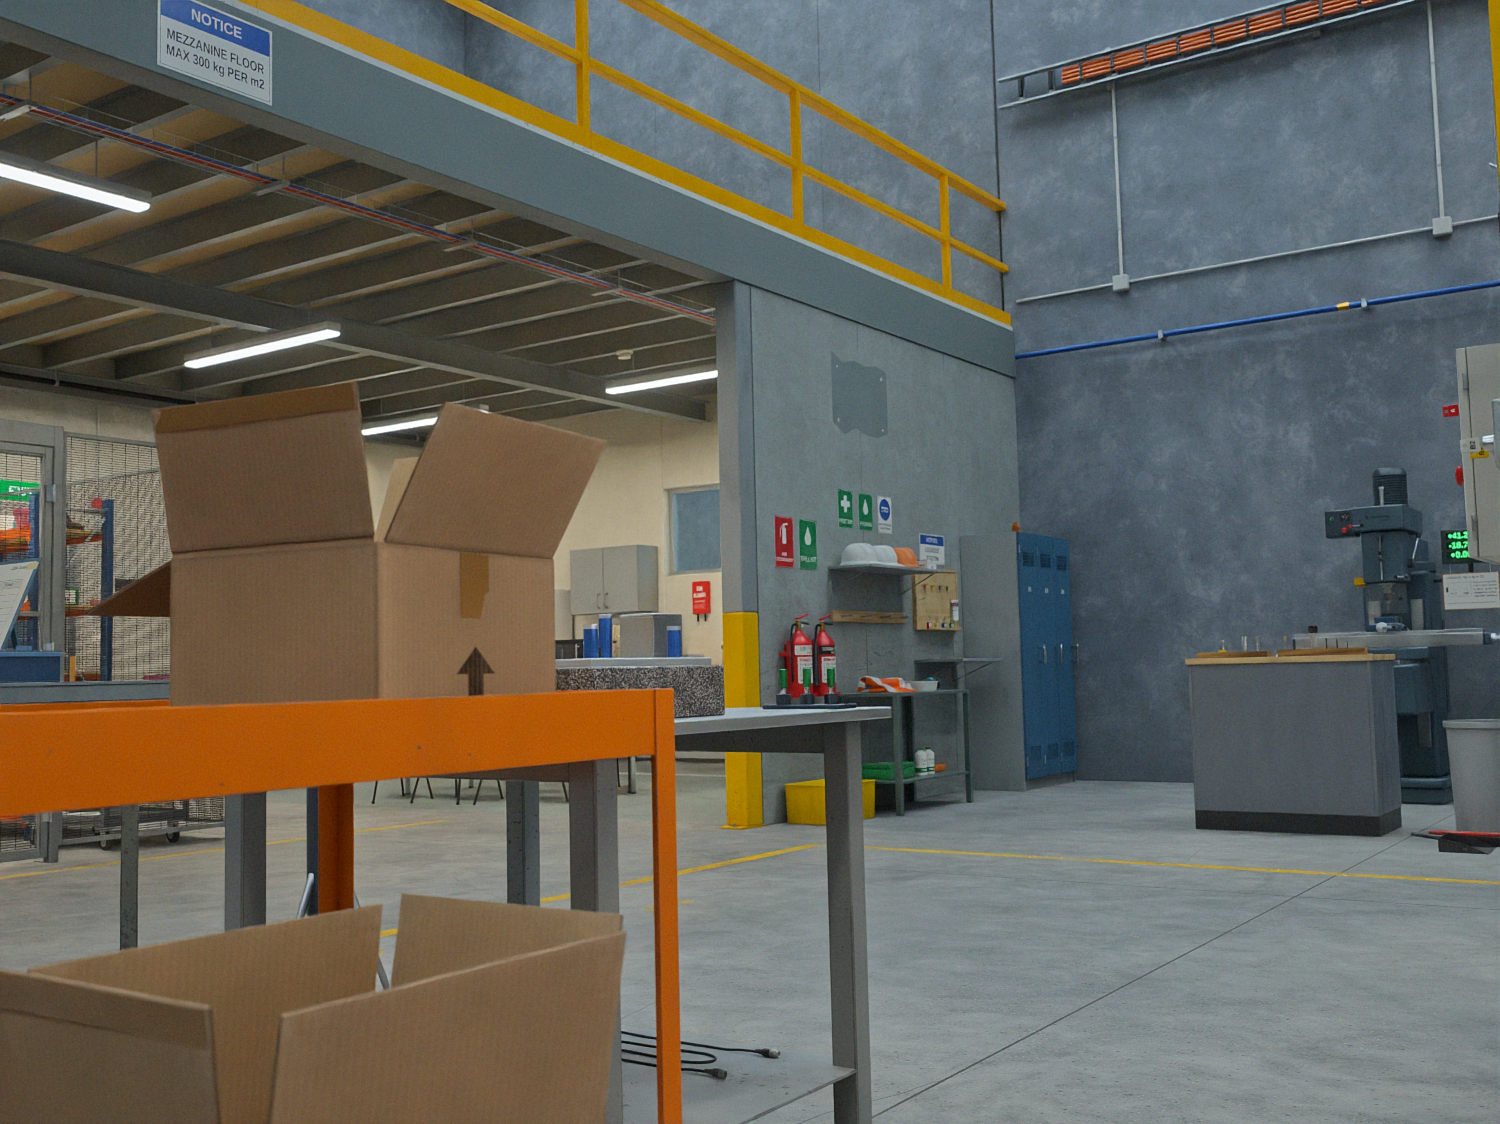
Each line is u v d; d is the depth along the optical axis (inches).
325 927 49.55
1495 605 346.35
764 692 328.70
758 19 514.39
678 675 87.85
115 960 43.27
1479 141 379.67
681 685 88.02
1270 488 405.48
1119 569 429.05
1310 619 397.62
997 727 403.84
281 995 48.19
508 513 61.33
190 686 59.50
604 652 94.47
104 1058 37.29
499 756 59.44
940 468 406.53
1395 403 388.07
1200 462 417.01
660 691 68.10
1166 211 426.48
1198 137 422.17
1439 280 383.45
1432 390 383.05
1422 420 384.06
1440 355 382.38
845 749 100.64
